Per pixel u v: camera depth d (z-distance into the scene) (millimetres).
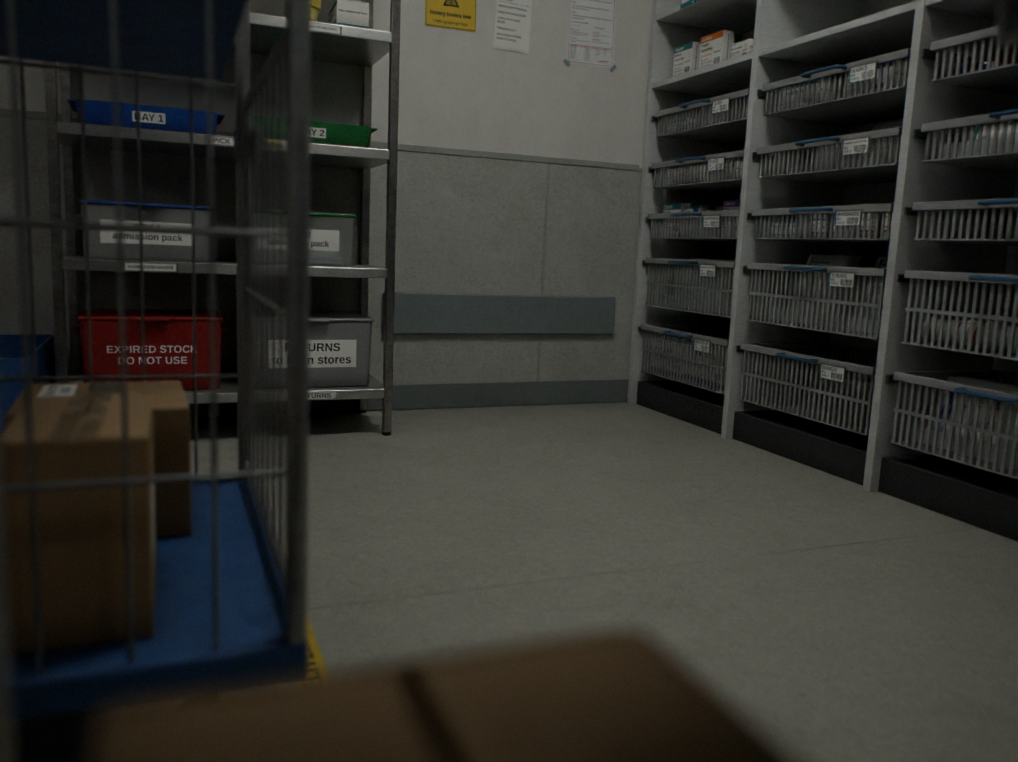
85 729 1084
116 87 803
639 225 3507
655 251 3533
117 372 2526
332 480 2262
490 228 3293
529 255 3373
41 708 856
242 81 1474
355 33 2581
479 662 308
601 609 1516
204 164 2872
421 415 3177
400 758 248
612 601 1553
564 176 3376
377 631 1393
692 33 3438
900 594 1643
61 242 2370
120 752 245
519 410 3357
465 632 1403
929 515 2174
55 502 890
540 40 3250
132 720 261
